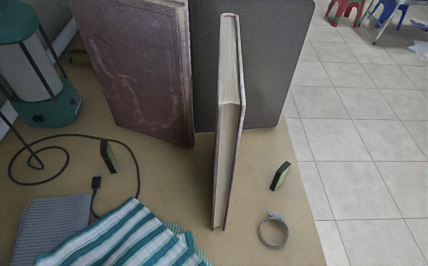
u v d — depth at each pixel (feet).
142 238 1.074
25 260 0.999
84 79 1.833
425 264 3.938
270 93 1.435
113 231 1.125
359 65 7.683
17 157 1.361
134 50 1.085
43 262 0.960
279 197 1.339
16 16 1.097
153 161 1.419
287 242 1.187
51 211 1.136
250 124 1.611
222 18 0.862
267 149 1.549
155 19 0.946
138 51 1.083
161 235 1.109
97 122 1.573
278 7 1.062
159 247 1.076
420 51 8.618
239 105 0.593
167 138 1.500
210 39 1.118
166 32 0.972
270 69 1.304
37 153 1.388
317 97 6.469
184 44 1.001
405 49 8.635
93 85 1.798
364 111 6.263
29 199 1.215
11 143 1.416
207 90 1.336
